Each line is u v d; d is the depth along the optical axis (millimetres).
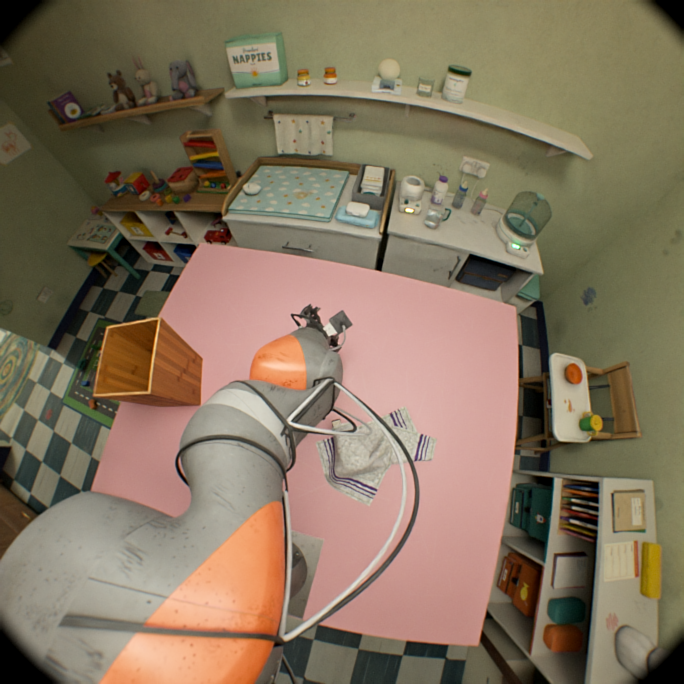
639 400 889
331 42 745
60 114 915
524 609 875
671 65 448
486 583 585
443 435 797
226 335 931
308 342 459
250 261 1070
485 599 563
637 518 639
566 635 641
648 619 486
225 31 718
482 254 1142
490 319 971
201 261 1077
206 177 1372
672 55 426
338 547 653
